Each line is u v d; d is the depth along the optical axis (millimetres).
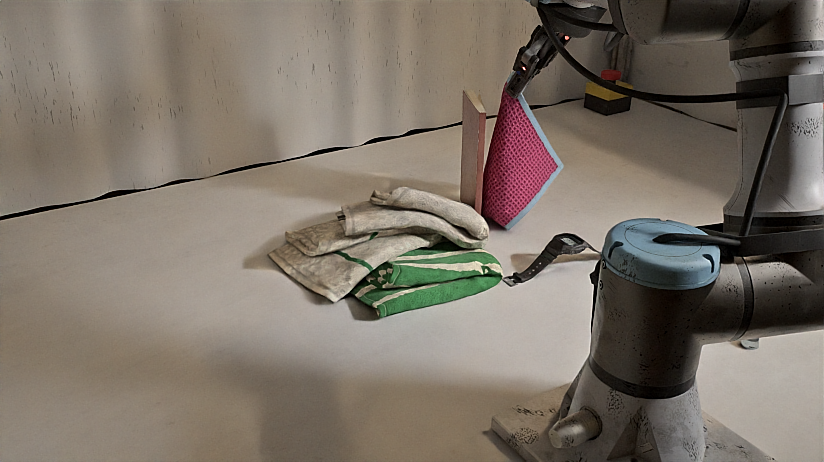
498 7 1501
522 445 710
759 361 852
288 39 1288
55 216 1161
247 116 1309
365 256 968
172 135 1253
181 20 1180
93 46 1144
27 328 900
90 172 1200
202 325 906
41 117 1135
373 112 1447
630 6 623
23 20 1076
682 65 1602
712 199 1231
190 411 772
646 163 1365
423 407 778
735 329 629
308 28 1309
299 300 956
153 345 870
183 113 1241
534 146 1094
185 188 1256
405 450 724
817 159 637
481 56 1530
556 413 748
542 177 1113
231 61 1256
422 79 1478
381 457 716
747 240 619
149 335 888
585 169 1339
